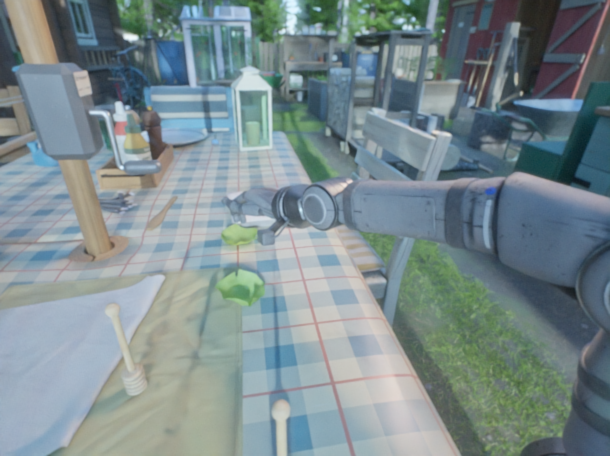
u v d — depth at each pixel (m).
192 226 0.684
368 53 7.410
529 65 7.610
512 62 7.408
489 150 4.183
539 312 1.579
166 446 0.306
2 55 3.826
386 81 2.753
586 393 0.276
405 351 1.361
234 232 0.653
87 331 0.424
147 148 0.859
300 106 7.264
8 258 0.571
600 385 0.261
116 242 0.625
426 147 0.855
